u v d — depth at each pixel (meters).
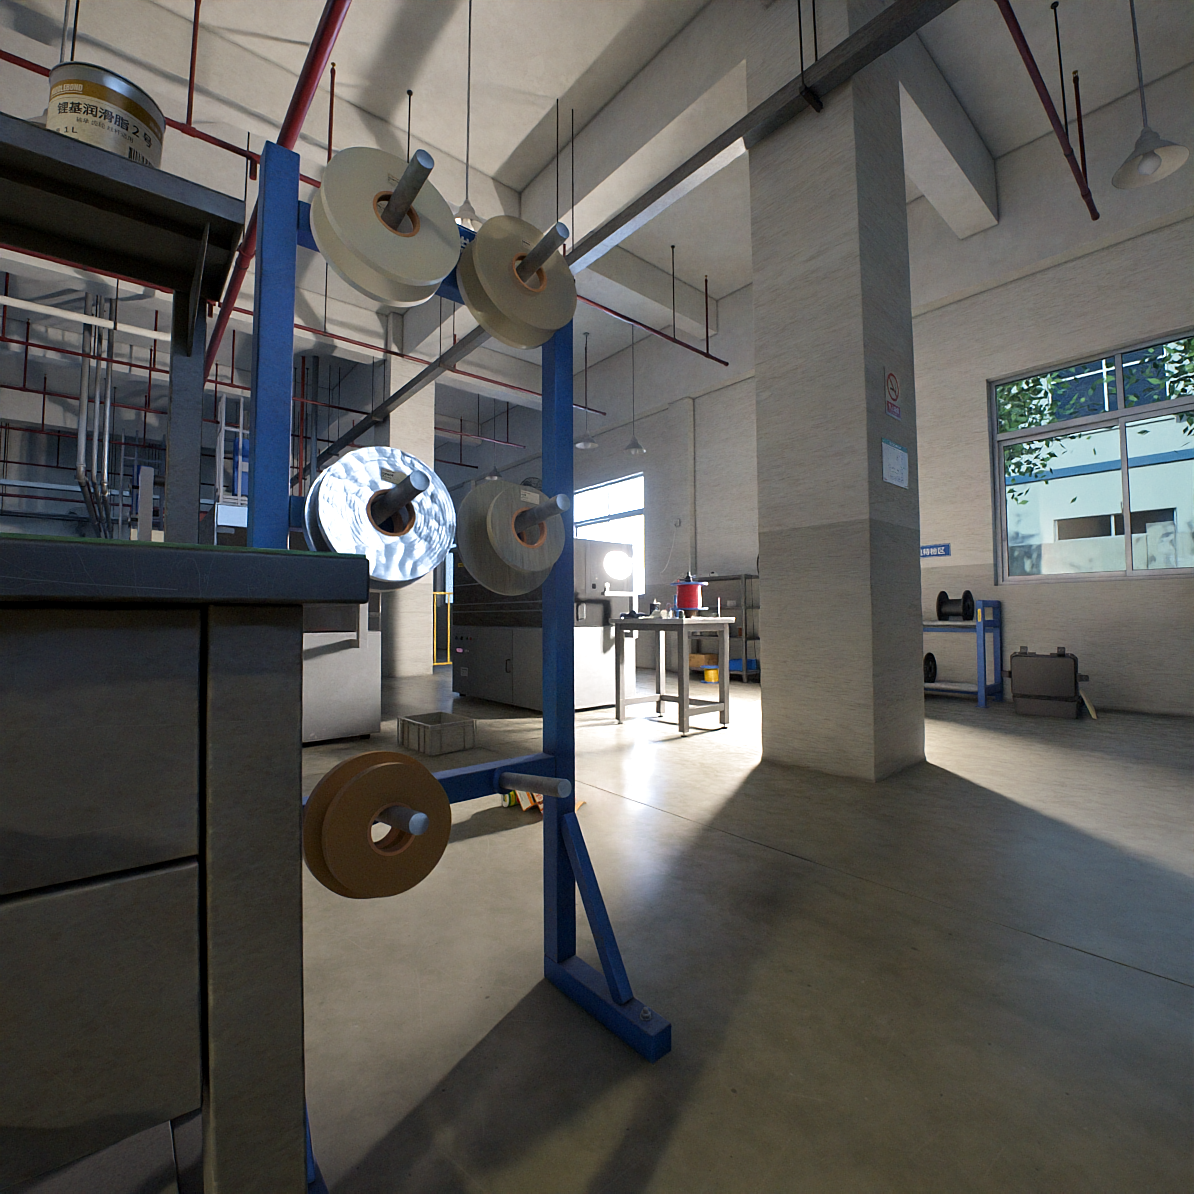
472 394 10.126
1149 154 2.779
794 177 2.910
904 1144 0.787
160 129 0.670
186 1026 0.299
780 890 1.564
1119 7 3.484
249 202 5.287
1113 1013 1.035
